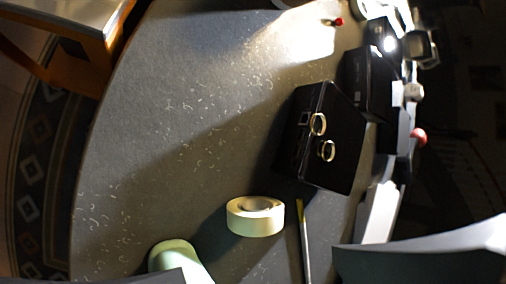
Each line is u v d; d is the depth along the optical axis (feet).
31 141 1.643
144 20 0.447
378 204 1.227
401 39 1.472
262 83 0.695
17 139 1.484
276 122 0.745
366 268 0.182
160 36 0.481
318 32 0.862
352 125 0.765
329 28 0.915
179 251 0.483
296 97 0.759
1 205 1.249
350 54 0.962
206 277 0.404
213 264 0.632
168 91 0.515
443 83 10.082
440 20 7.052
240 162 0.668
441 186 6.761
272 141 0.741
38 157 1.724
